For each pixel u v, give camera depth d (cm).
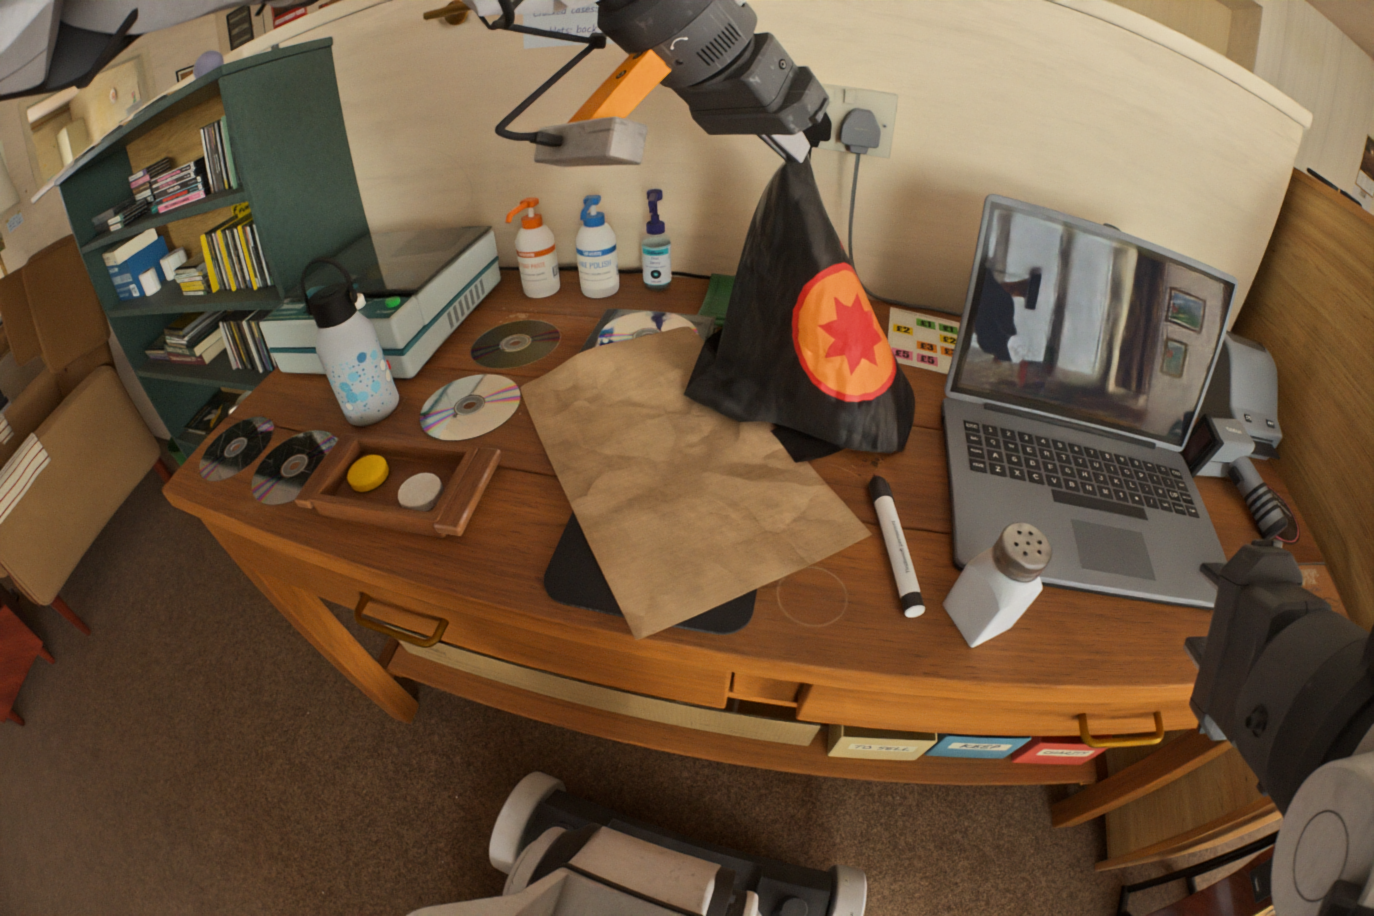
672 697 48.2
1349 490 37.8
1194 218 54.8
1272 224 49.1
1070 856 74.6
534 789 76.1
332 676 104.2
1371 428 33.9
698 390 54.8
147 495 141.3
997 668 35.7
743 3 28.5
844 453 52.8
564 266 83.2
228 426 55.8
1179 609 37.6
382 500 46.8
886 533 43.9
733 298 54.1
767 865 67.4
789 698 47.9
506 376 62.0
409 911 69.4
